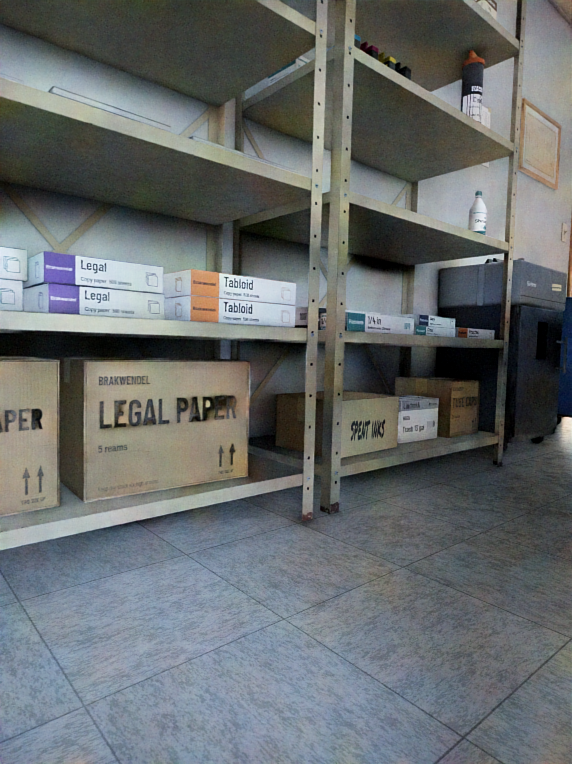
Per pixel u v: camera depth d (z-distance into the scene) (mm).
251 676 646
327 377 1282
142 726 557
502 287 1867
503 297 1865
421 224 1468
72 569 936
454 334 1678
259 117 1577
